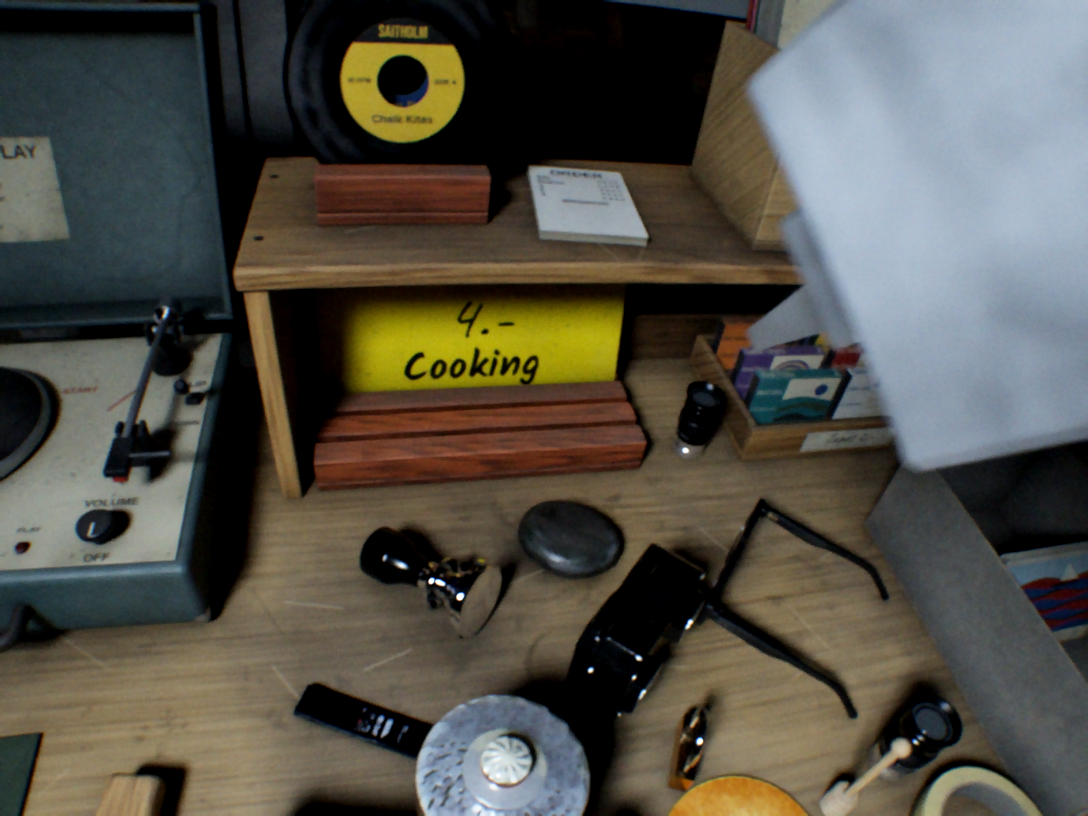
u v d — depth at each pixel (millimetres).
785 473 727
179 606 484
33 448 508
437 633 539
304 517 605
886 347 68
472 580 507
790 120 69
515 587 582
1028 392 57
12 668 458
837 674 553
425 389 695
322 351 656
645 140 1827
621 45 2659
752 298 1269
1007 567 521
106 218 629
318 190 490
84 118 581
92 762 422
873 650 574
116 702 455
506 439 657
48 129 577
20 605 445
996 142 53
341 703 478
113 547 461
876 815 467
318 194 492
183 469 524
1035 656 477
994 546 679
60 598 451
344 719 469
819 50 63
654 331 817
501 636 545
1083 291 50
